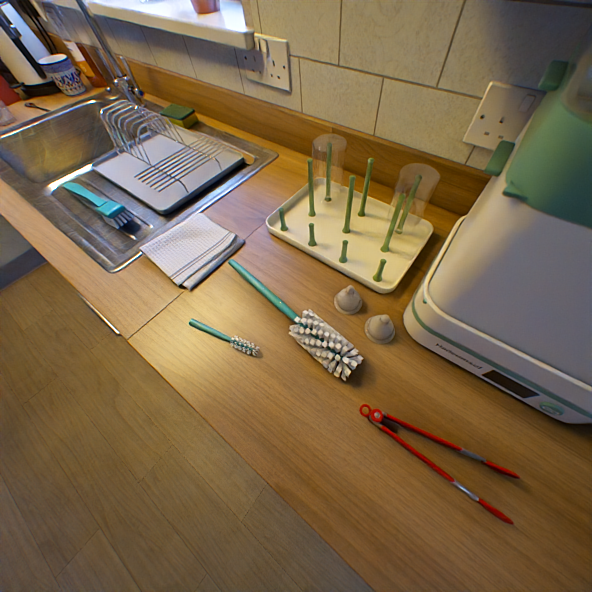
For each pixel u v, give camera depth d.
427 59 0.390
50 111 0.845
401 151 0.501
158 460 1.082
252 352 0.371
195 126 0.754
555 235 0.172
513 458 0.301
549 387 0.276
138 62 0.810
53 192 0.614
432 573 0.253
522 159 0.168
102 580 0.896
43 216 0.562
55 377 1.285
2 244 1.445
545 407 0.300
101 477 1.056
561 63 0.187
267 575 0.889
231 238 0.481
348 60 0.456
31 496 1.029
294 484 0.294
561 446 0.306
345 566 0.895
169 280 0.457
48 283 1.606
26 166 0.827
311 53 0.485
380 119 0.495
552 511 0.275
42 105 0.873
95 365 1.312
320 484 0.294
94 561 0.922
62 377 1.284
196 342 0.392
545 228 0.172
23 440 1.138
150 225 0.539
